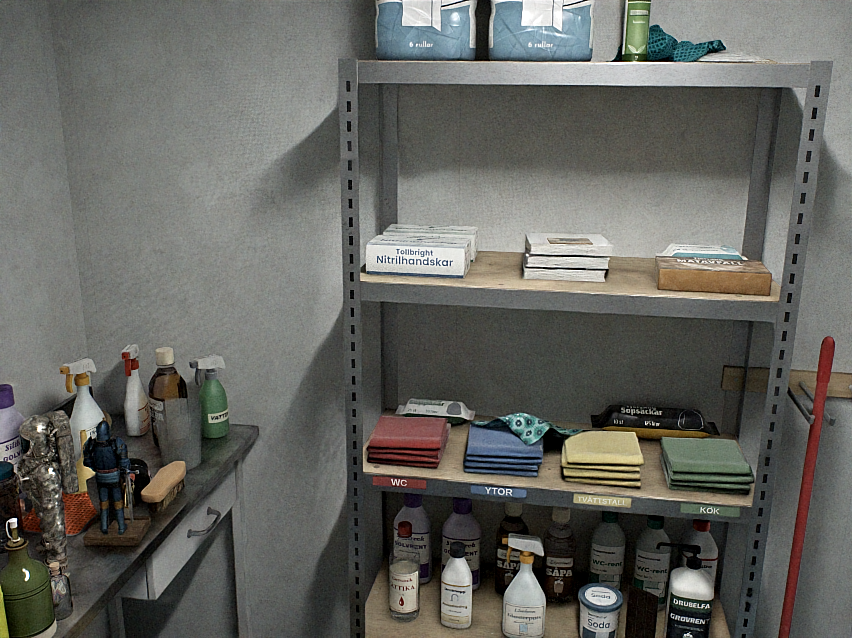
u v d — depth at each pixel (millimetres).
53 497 1510
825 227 1873
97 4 2014
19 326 1993
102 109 2086
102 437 1592
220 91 2022
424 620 2006
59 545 1549
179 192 2112
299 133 2018
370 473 1814
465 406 2081
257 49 1979
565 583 2054
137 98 2063
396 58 1690
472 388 2125
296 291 2133
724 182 1883
